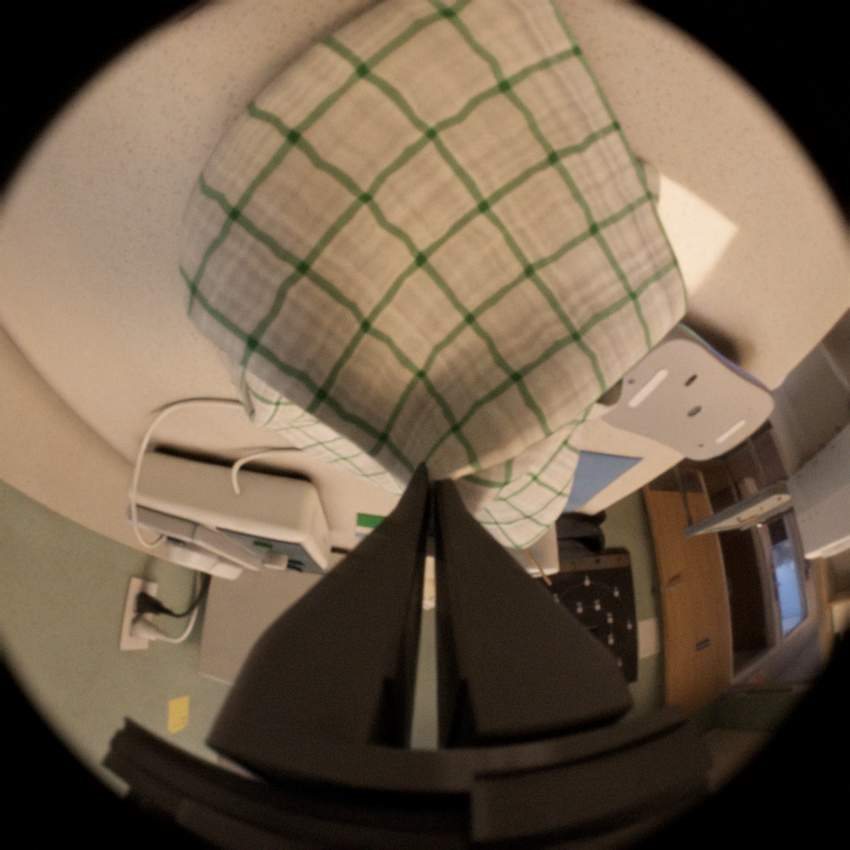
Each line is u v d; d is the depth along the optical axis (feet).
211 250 0.190
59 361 0.456
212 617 1.411
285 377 0.251
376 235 0.227
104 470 0.824
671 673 4.067
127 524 0.947
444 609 0.179
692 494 6.705
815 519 0.976
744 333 0.326
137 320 0.386
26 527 0.460
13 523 0.408
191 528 0.712
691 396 0.360
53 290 0.294
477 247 0.245
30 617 0.382
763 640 4.963
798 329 0.276
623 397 0.405
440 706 0.183
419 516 0.226
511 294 0.268
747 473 7.657
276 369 0.245
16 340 0.370
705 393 0.346
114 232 0.249
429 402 0.315
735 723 2.842
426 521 0.275
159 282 0.332
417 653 0.228
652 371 0.353
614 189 0.190
